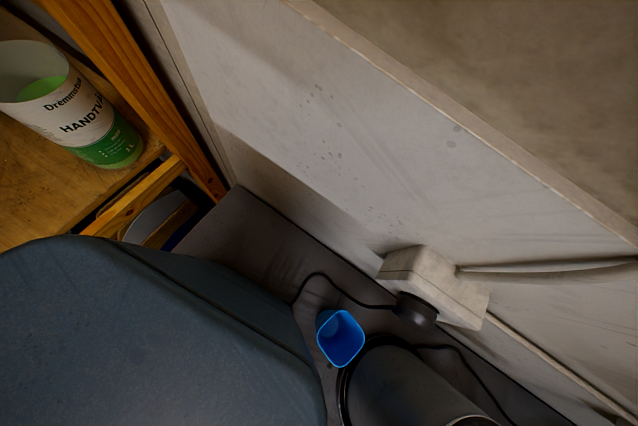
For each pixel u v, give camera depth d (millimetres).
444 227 177
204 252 407
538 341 244
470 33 89
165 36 213
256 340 115
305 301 417
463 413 225
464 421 214
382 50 110
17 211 303
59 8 167
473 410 231
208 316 113
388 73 106
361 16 106
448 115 106
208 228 422
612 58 74
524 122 102
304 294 420
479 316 202
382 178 172
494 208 133
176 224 933
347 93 128
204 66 190
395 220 212
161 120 297
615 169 97
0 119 334
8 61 239
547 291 167
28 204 308
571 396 327
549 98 91
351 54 109
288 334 162
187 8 147
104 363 98
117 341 101
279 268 426
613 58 74
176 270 148
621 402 246
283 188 325
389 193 183
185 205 905
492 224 145
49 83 268
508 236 145
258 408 104
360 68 112
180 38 178
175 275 135
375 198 202
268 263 424
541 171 107
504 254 161
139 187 360
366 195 206
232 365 107
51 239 109
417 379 284
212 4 133
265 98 177
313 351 394
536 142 106
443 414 227
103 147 298
